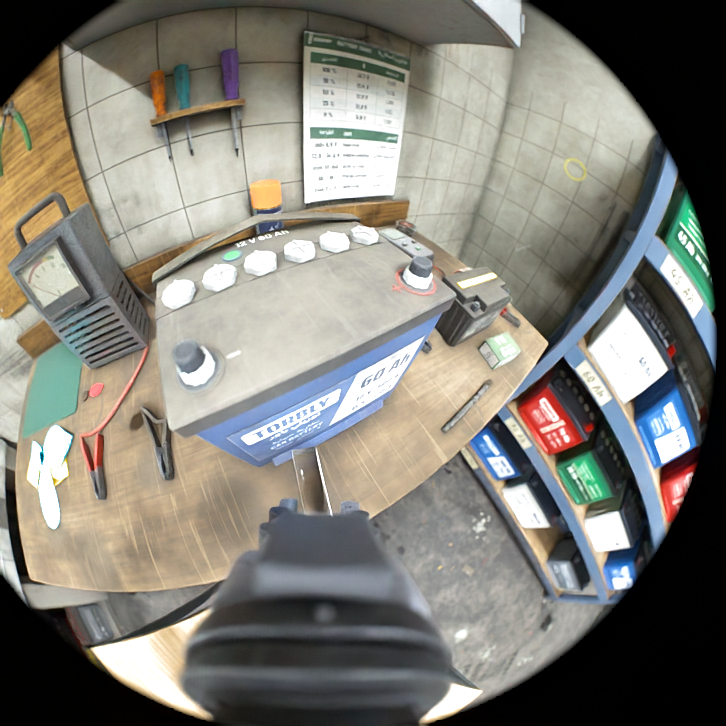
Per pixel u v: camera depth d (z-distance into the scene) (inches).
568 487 16.84
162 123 9.17
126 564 5.67
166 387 4.66
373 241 8.59
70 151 6.16
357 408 10.85
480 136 21.42
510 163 23.46
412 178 24.12
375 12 5.19
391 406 12.77
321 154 17.27
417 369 14.33
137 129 8.83
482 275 14.58
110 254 10.70
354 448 11.28
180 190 14.56
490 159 25.68
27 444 7.70
